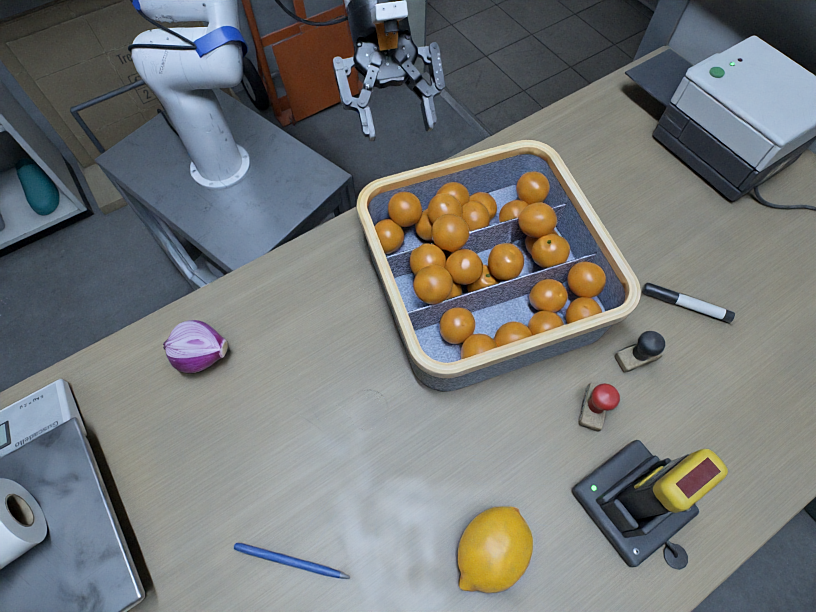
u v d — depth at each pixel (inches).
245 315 30.10
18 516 22.05
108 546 22.29
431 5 93.31
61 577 21.76
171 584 23.83
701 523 24.85
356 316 30.02
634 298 25.98
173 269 68.28
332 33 72.82
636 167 34.98
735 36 36.12
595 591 23.58
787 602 50.46
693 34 38.58
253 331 29.63
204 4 32.95
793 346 28.97
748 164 31.06
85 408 27.64
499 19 91.32
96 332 64.19
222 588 23.74
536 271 28.08
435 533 24.73
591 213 28.40
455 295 28.33
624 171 34.82
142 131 46.27
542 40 88.66
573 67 85.54
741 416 27.19
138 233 70.95
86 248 69.89
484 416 27.29
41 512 22.83
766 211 33.23
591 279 27.58
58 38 61.87
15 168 69.77
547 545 24.46
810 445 26.48
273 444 26.70
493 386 28.04
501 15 91.82
